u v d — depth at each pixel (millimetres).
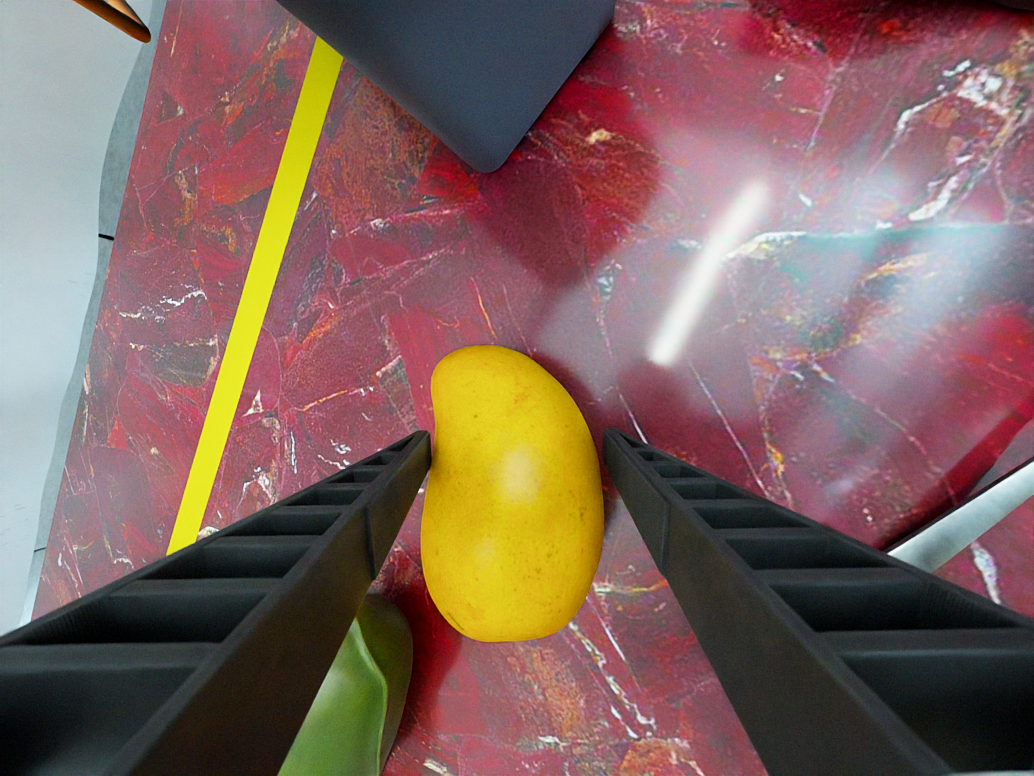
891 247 125
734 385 143
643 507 96
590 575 123
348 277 208
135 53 269
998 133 115
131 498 292
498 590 113
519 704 179
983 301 118
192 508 265
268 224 228
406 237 193
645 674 158
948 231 120
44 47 241
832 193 130
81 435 316
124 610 55
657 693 156
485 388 127
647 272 152
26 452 319
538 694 176
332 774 152
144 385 281
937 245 121
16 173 256
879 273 126
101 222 360
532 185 168
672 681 154
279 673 52
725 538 67
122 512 297
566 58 147
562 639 171
